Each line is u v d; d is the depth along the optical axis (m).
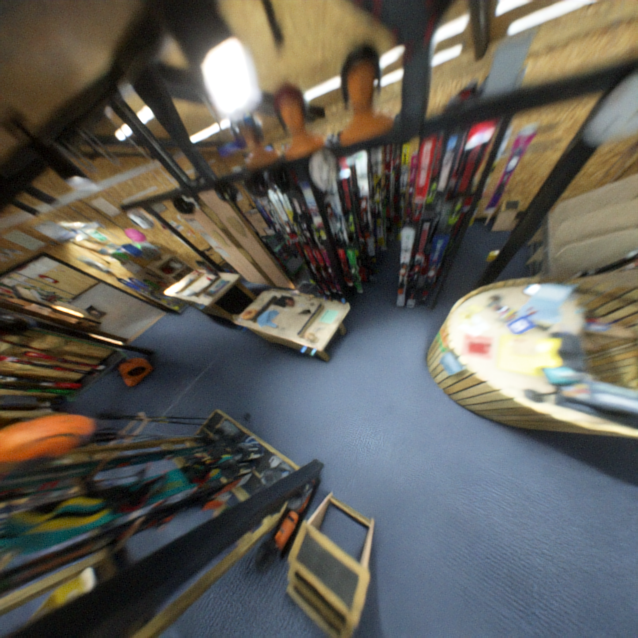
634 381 1.282
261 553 1.387
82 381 3.728
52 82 0.914
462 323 1.423
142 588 0.508
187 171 4.128
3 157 1.254
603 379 1.486
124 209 3.517
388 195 2.729
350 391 2.238
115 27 0.979
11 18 0.180
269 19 0.676
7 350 2.928
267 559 1.400
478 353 1.260
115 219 3.504
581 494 1.345
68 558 0.831
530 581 1.187
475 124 0.993
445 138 1.246
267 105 2.334
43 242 2.967
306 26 1.432
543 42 1.907
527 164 2.744
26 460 0.691
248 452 1.785
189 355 3.422
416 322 2.589
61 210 3.009
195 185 2.216
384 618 1.238
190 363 3.278
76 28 0.698
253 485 1.870
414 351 2.335
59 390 3.418
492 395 1.199
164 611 0.837
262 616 1.373
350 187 1.771
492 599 1.182
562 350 1.071
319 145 1.375
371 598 1.302
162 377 3.243
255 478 1.903
